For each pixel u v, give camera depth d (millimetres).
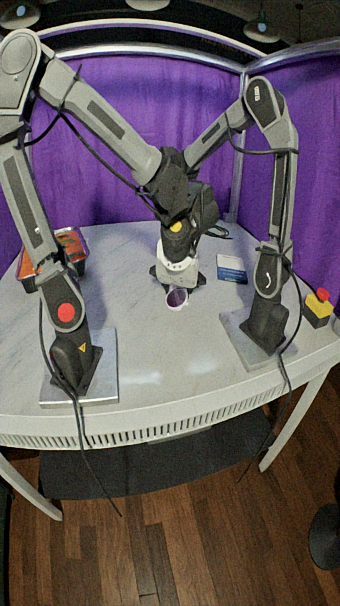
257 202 979
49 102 184
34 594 330
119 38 1975
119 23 497
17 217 212
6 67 120
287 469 907
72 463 712
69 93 188
